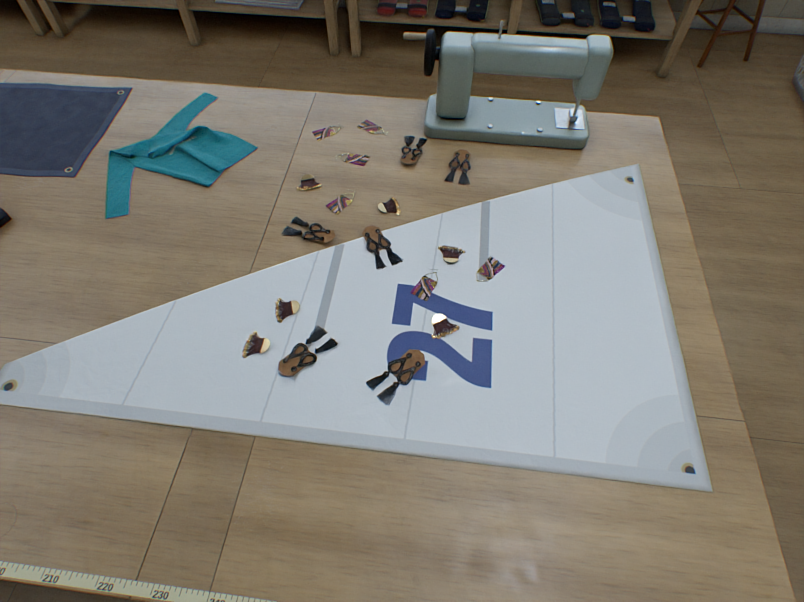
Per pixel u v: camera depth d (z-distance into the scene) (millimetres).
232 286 1250
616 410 1064
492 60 1400
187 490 972
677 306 1217
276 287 1249
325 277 1267
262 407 1068
